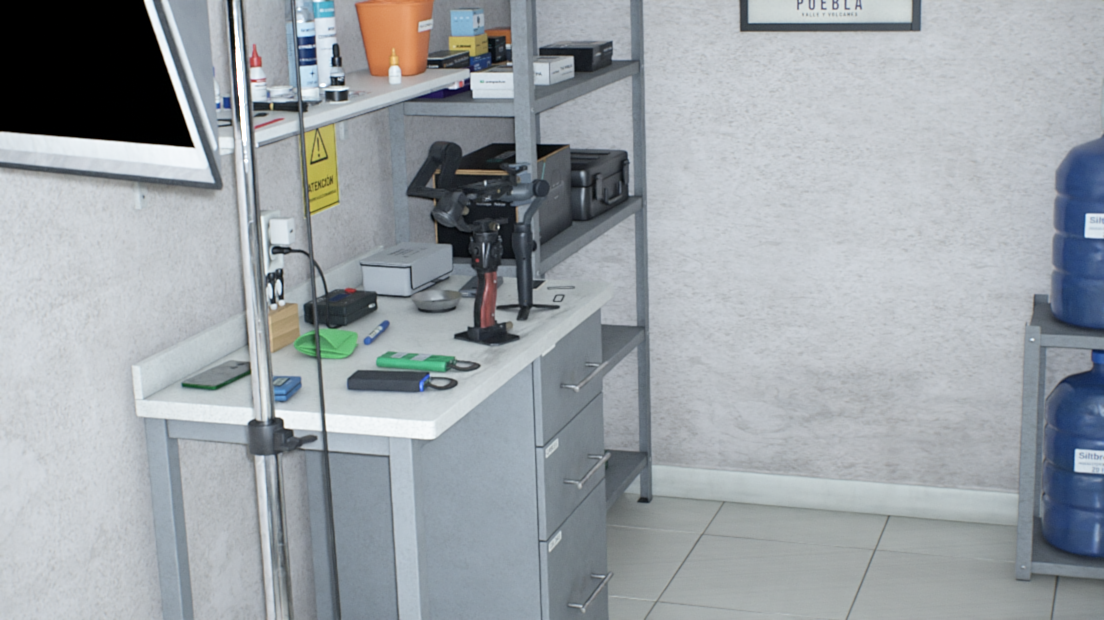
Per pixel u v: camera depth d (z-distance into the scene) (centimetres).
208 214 315.9
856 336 454.7
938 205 439.4
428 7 355.3
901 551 438.0
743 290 461.6
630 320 474.1
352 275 366.5
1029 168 429.9
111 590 291.4
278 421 224.8
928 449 455.8
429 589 350.7
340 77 333.9
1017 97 426.7
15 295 262.4
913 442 456.7
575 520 357.0
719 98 451.0
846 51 437.5
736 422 471.4
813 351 459.5
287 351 318.7
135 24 167.5
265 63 333.5
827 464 465.9
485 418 337.2
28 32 177.6
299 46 330.5
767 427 468.8
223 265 322.0
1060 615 397.1
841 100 440.9
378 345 320.9
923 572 424.3
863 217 446.4
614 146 463.5
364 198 379.2
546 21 461.1
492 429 337.3
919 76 433.1
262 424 223.7
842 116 441.8
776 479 470.4
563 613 352.4
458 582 348.1
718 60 448.6
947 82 431.3
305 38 330.4
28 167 187.4
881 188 443.1
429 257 362.5
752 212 455.6
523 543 341.2
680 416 476.2
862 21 433.5
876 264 448.3
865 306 451.9
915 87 434.1
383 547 351.8
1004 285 438.9
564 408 346.3
